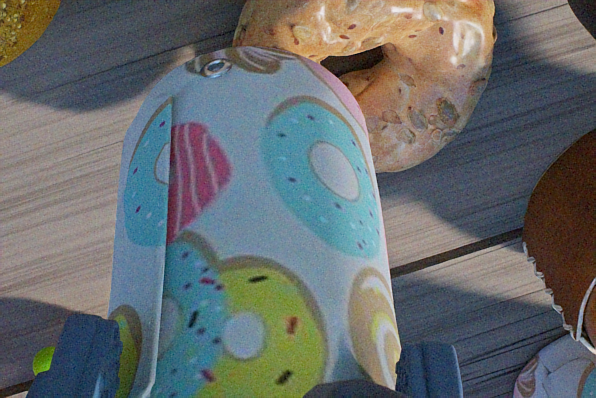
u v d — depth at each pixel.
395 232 0.440
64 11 0.338
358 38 0.334
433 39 0.342
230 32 0.358
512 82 0.400
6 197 0.383
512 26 0.382
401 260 0.452
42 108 0.361
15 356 0.440
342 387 0.083
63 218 0.396
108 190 0.392
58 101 0.360
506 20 0.379
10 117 0.360
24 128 0.365
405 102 0.363
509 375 0.528
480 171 0.428
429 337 0.492
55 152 0.375
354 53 0.347
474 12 0.341
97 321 0.209
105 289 0.425
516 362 0.522
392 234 0.440
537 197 0.436
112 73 0.358
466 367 0.515
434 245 0.451
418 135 0.366
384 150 0.368
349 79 0.369
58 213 0.393
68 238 0.403
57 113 0.364
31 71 0.350
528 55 0.393
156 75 0.363
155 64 0.359
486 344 0.506
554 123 0.419
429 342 0.211
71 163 0.379
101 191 0.391
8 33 0.302
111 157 0.382
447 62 0.347
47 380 0.190
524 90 0.404
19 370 0.446
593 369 0.488
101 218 0.400
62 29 0.342
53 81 0.355
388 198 0.426
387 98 0.361
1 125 0.362
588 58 0.400
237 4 0.351
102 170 0.385
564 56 0.397
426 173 0.422
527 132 0.419
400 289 0.465
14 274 0.409
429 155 0.373
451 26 0.338
